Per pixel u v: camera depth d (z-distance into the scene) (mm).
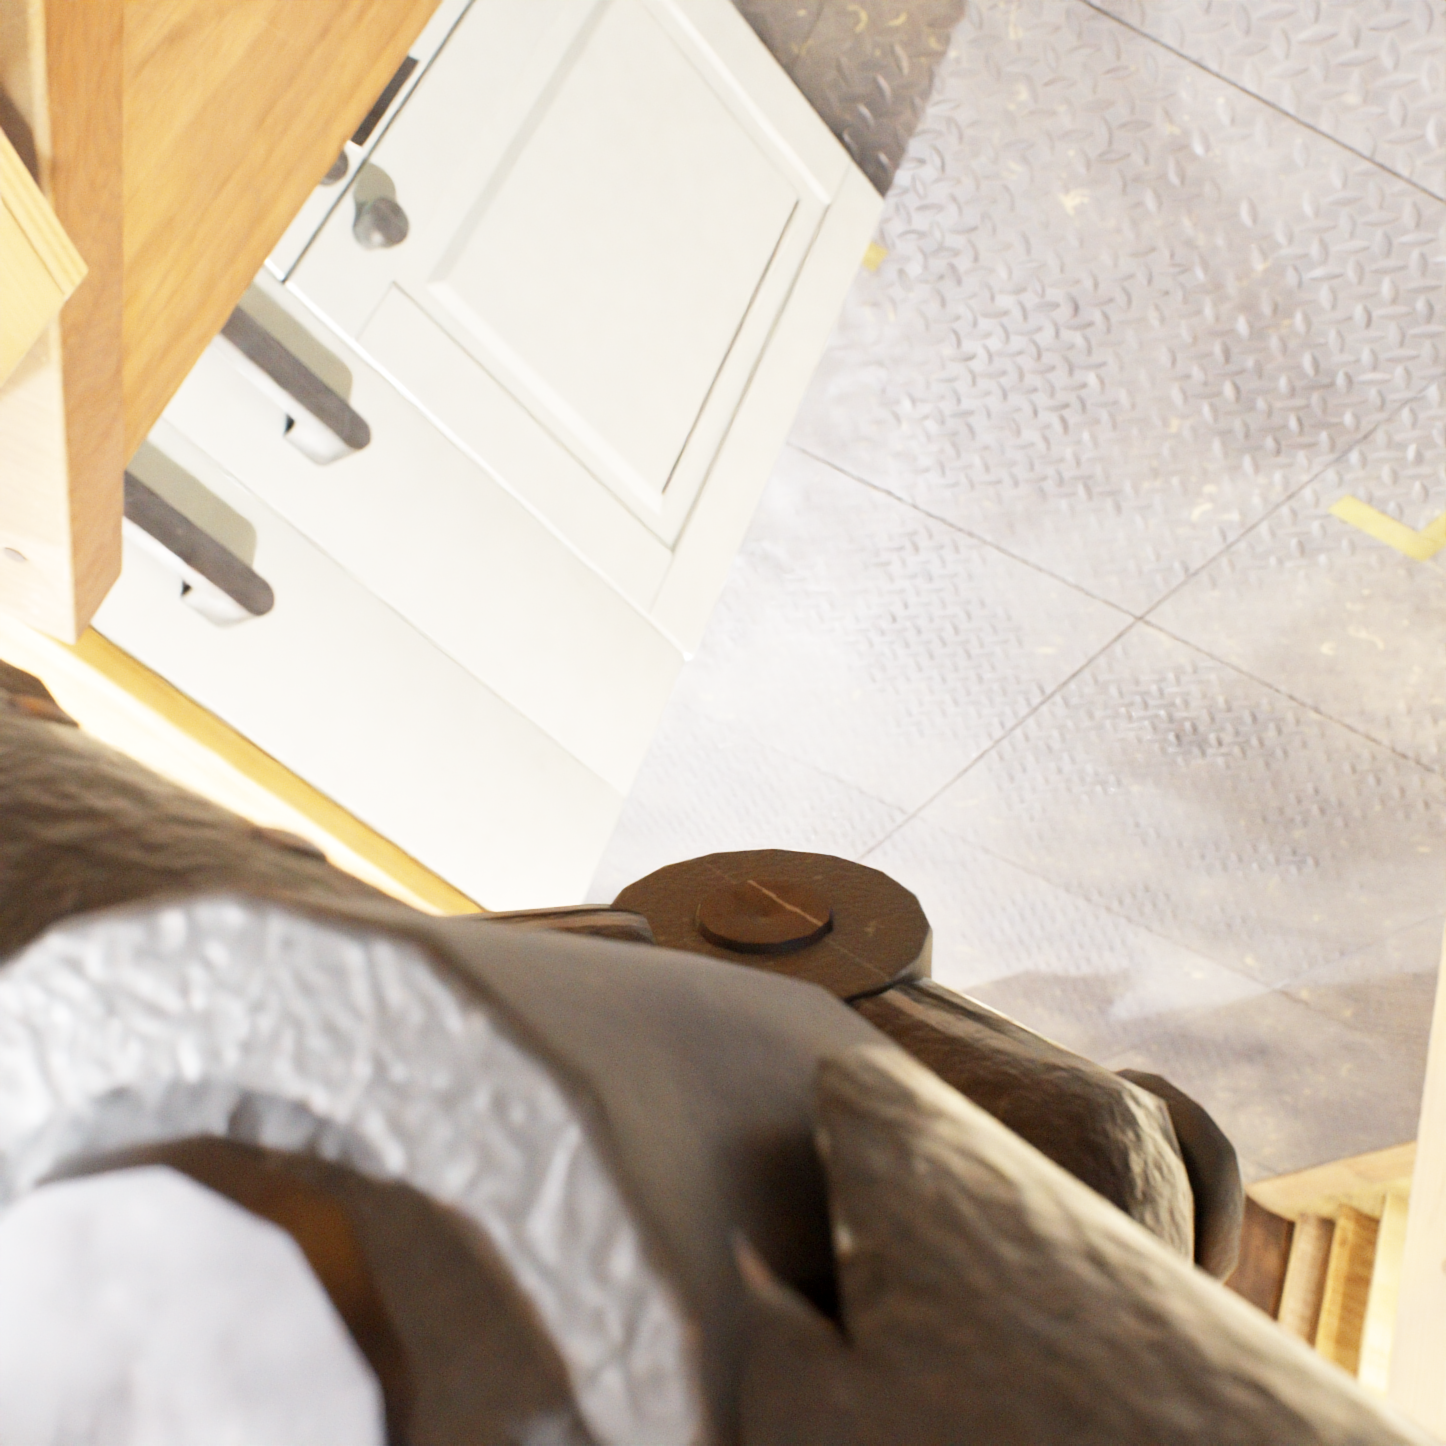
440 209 1077
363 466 1003
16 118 348
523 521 1088
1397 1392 1312
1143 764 2027
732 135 1289
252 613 893
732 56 1302
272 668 940
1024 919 2478
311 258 993
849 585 1914
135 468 895
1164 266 1391
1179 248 1370
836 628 1996
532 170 1132
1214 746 1947
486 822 1036
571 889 1078
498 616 1063
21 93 341
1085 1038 2770
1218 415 1511
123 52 395
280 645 946
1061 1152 63
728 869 82
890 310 1533
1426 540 1556
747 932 75
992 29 1258
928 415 1634
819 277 1346
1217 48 1211
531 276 1119
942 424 1639
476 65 1107
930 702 2065
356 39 588
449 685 1028
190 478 918
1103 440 1585
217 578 880
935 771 2201
